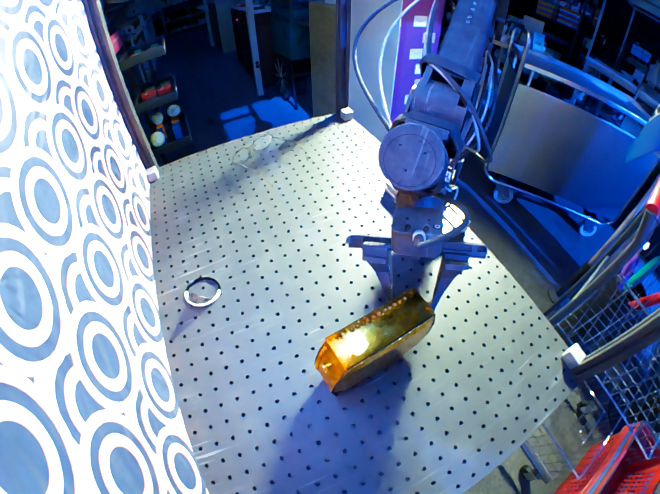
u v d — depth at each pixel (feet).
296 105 7.941
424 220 0.857
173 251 1.721
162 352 1.274
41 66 0.636
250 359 1.327
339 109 2.676
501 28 1.083
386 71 4.154
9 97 0.458
